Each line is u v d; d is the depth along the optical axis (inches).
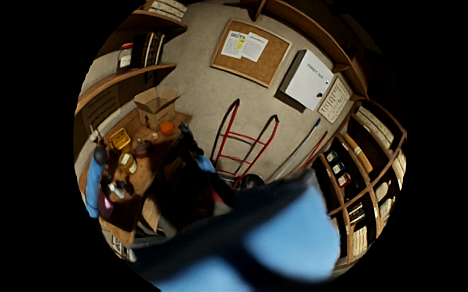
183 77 26.94
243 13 13.29
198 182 50.74
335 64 18.61
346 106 28.36
